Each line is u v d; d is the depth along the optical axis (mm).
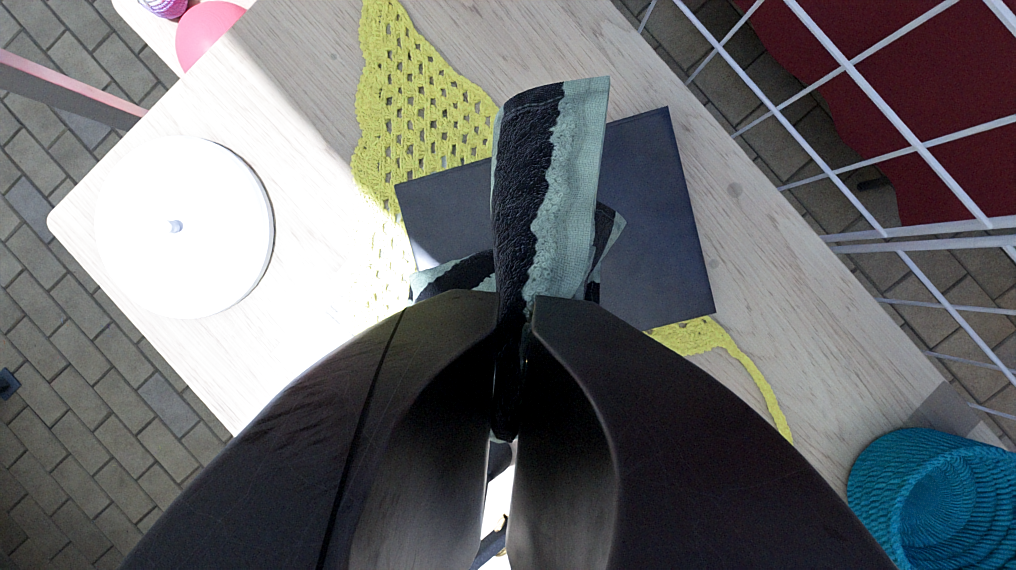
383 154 327
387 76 323
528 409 76
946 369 1034
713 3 1015
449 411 61
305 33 329
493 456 315
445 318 73
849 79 752
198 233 329
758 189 315
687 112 315
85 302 1154
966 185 709
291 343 343
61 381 1171
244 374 347
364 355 56
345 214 335
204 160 327
